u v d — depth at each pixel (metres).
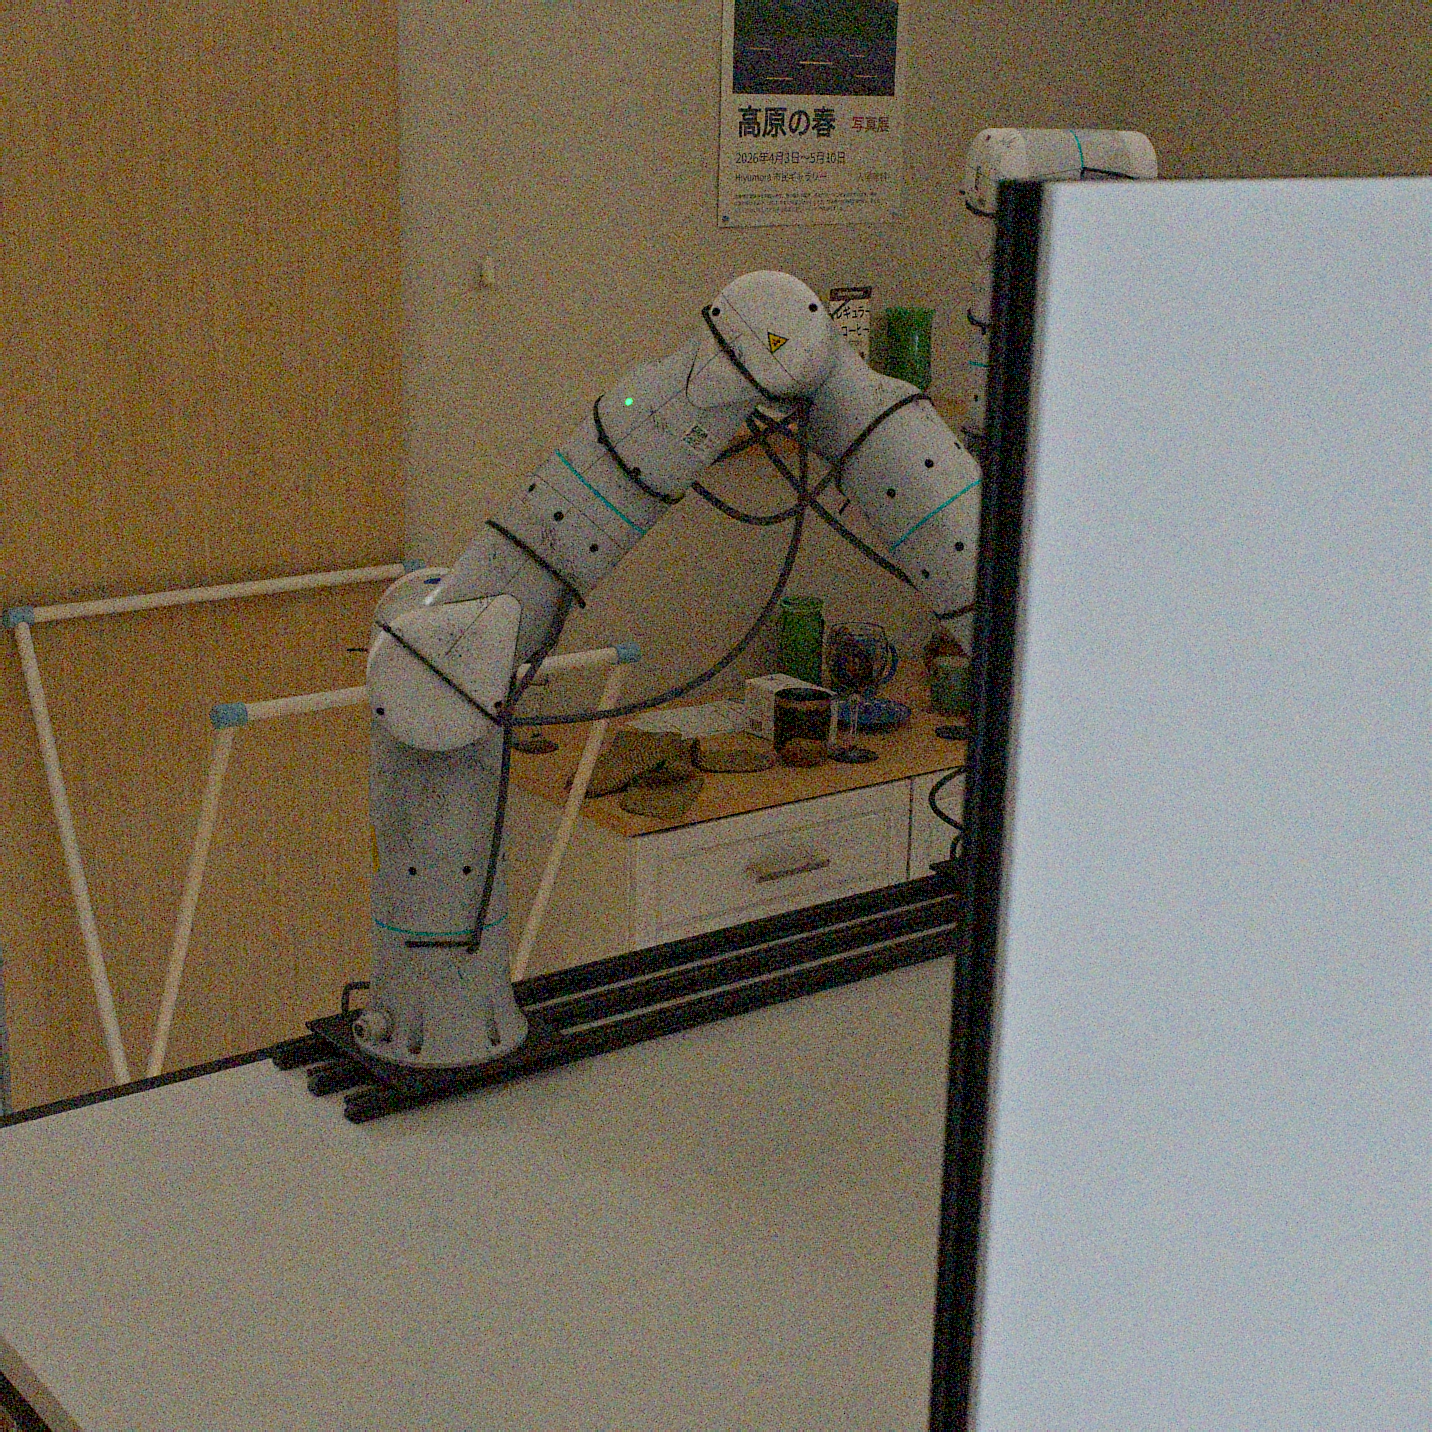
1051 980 0.762
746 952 2.341
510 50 3.169
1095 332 0.704
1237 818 0.804
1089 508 0.721
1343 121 3.540
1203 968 0.812
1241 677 0.787
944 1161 0.787
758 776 3.208
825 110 3.518
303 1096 2.039
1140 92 3.855
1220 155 3.739
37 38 2.728
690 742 3.217
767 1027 2.210
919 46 3.605
